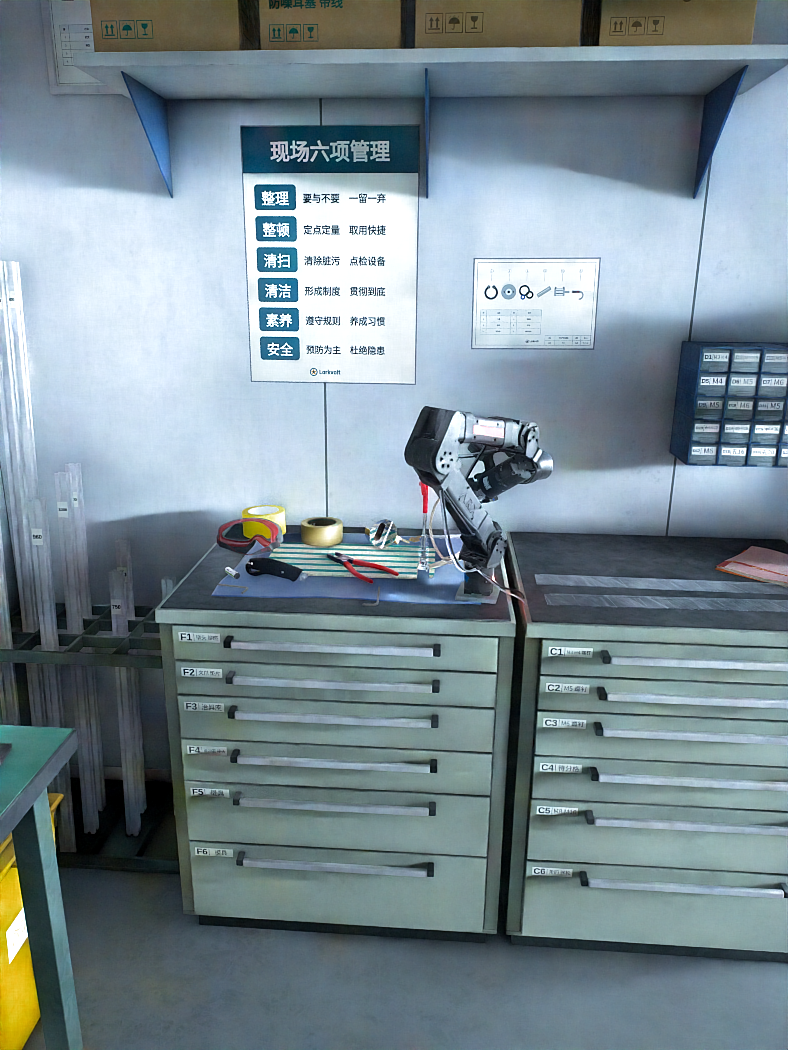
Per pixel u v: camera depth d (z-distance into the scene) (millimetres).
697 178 1803
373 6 1535
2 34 1839
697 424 1831
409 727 1616
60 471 2145
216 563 1830
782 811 1615
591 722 1582
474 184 1858
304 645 1544
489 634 1540
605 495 2053
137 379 2055
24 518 1980
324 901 1761
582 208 1856
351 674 1590
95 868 2050
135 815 2142
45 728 1153
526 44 1533
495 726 1619
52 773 1088
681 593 1675
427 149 1743
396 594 1654
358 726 1624
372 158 1857
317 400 2036
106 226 1948
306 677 1600
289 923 1857
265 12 1549
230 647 1560
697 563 1857
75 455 2128
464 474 2065
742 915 1690
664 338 1928
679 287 1892
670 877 1676
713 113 1705
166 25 1570
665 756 1592
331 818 1695
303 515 2130
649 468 2024
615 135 1806
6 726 1157
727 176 1814
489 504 2083
